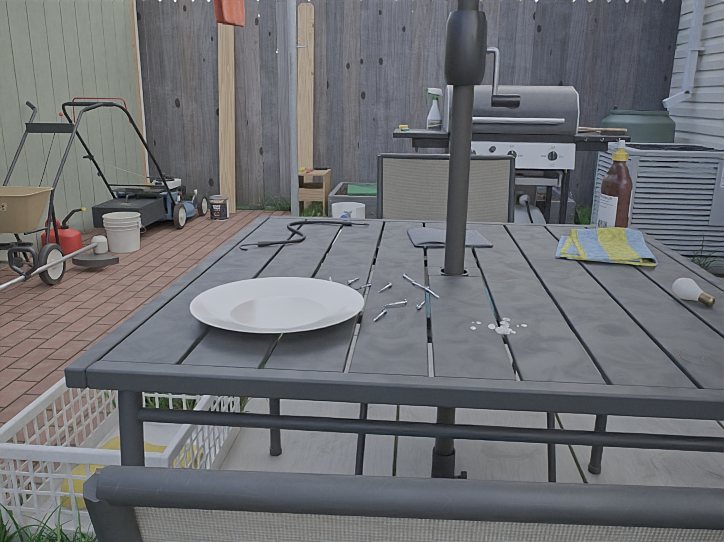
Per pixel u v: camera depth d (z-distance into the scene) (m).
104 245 3.817
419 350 0.824
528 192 3.503
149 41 5.492
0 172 3.712
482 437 0.807
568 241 1.409
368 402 0.734
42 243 4.055
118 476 0.312
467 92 1.089
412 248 1.371
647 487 0.307
